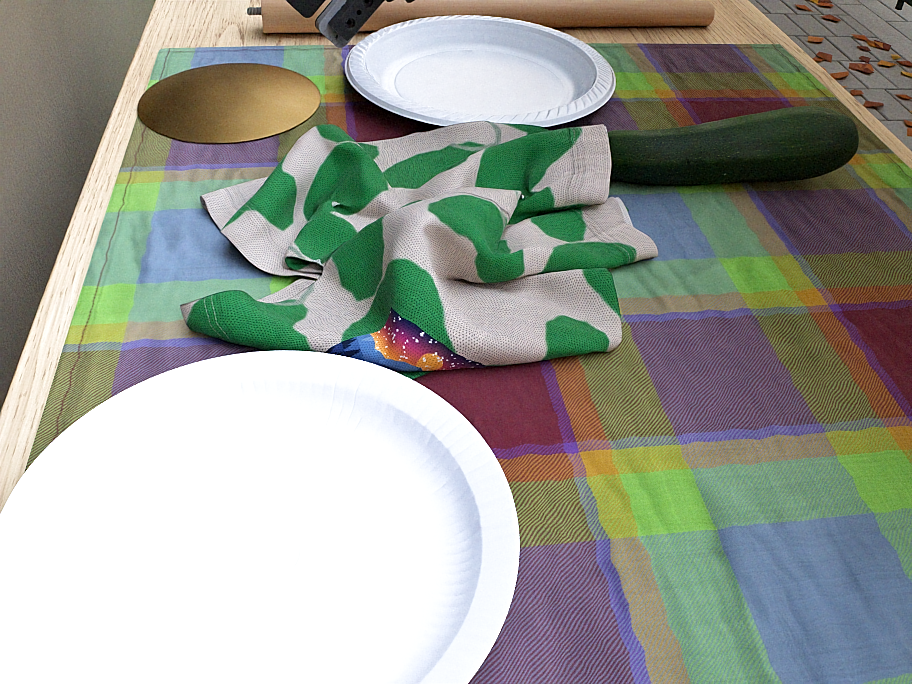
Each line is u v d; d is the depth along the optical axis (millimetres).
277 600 330
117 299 466
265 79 669
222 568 340
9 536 327
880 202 586
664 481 387
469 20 750
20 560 322
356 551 350
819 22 2920
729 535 366
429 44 741
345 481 377
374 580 339
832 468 398
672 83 717
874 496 386
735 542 363
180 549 346
